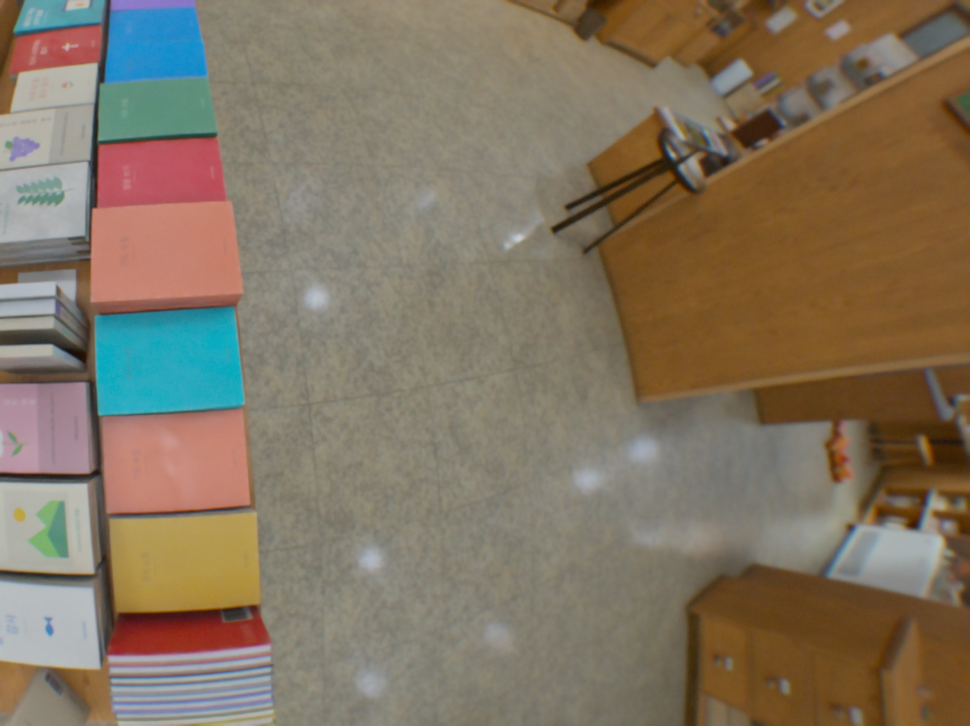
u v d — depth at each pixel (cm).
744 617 56.4
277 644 92.9
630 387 118.7
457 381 120.0
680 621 78.6
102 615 43.9
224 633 41.2
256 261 131.6
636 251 118.2
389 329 125.4
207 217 57.7
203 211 57.9
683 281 94.8
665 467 105.6
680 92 215.5
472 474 109.7
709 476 101.7
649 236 110.5
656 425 112.4
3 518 45.6
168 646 38.7
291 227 136.1
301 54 166.4
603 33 209.0
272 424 115.3
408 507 106.8
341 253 133.6
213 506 52.6
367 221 138.2
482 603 94.2
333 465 111.4
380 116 155.8
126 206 57.9
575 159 159.0
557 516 102.8
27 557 44.1
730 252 73.3
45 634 39.0
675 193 107.0
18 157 64.2
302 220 137.2
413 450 112.7
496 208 143.7
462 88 167.4
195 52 75.5
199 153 65.6
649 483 103.8
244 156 145.1
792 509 87.5
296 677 88.7
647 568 90.7
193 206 58.1
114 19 80.2
